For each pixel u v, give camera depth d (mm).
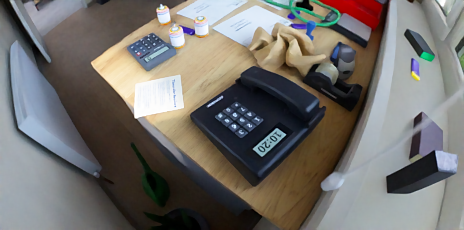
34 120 507
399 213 193
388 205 201
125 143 1209
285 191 361
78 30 1937
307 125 340
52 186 498
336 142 411
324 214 203
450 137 238
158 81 491
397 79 317
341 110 454
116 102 1369
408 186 175
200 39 574
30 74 777
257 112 390
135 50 532
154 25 621
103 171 1108
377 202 204
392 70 329
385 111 276
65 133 792
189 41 570
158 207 1021
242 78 437
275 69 503
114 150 1182
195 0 707
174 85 484
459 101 237
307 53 523
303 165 387
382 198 206
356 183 219
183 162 733
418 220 182
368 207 202
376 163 232
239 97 428
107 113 1321
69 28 1997
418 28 470
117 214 866
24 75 648
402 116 272
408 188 182
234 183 370
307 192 359
